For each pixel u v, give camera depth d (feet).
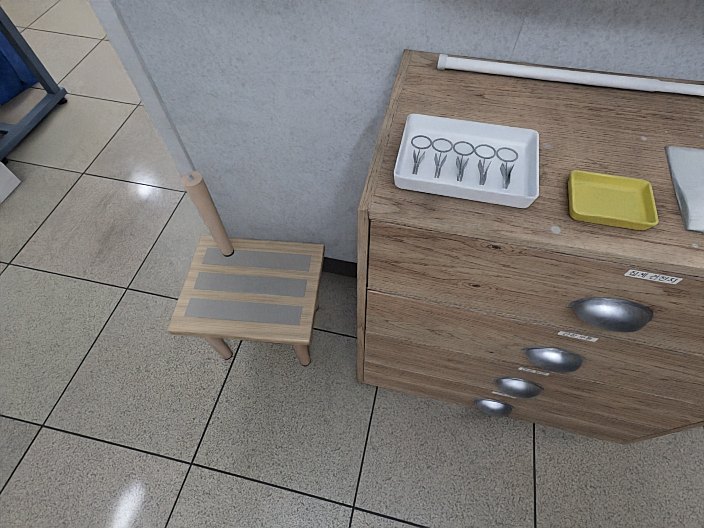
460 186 1.550
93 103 6.095
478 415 3.689
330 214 3.619
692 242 1.500
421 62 2.116
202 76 2.683
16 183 5.202
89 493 3.400
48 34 7.072
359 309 2.379
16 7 7.531
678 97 1.936
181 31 2.446
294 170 3.240
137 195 5.131
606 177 1.607
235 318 3.141
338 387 3.832
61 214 4.976
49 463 3.524
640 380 2.305
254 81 2.619
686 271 1.470
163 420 3.693
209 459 3.519
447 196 1.630
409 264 1.847
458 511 3.301
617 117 1.869
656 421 2.778
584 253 1.512
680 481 3.412
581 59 2.063
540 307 1.899
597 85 1.966
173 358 3.999
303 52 2.371
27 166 5.409
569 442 3.568
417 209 1.596
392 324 2.450
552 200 1.613
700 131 1.811
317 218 3.715
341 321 4.190
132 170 5.363
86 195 5.136
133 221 4.911
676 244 1.496
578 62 2.078
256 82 2.622
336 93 2.551
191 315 3.158
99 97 6.169
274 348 4.041
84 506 3.352
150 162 5.440
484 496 3.355
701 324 1.721
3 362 4.001
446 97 1.963
